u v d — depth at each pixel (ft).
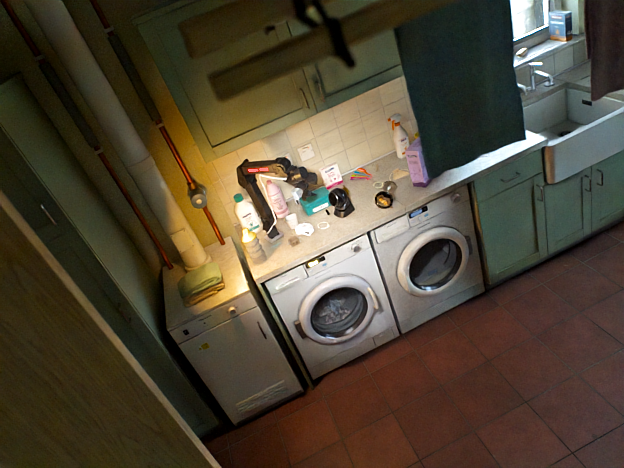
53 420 3.423
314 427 8.515
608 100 8.931
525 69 9.828
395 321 9.652
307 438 8.380
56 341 3.155
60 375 3.278
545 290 9.338
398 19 1.655
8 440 3.380
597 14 3.125
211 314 7.685
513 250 9.268
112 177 8.042
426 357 8.961
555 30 9.885
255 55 1.573
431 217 8.445
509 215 8.822
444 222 8.581
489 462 7.064
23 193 6.030
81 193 7.286
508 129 3.328
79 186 7.346
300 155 9.068
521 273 9.904
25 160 5.852
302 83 7.463
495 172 8.232
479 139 3.284
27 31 6.934
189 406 8.448
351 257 8.274
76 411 3.451
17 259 2.838
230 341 8.039
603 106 9.103
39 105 7.282
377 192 8.607
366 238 8.177
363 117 9.168
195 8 6.541
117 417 3.590
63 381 3.306
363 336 9.216
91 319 3.163
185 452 3.972
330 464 7.848
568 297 9.025
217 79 1.556
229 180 8.886
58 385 3.308
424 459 7.413
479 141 3.291
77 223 6.547
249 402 8.803
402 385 8.632
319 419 8.616
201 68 6.930
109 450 3.708
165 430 3.796
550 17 9.862
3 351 3.070
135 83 7.469
